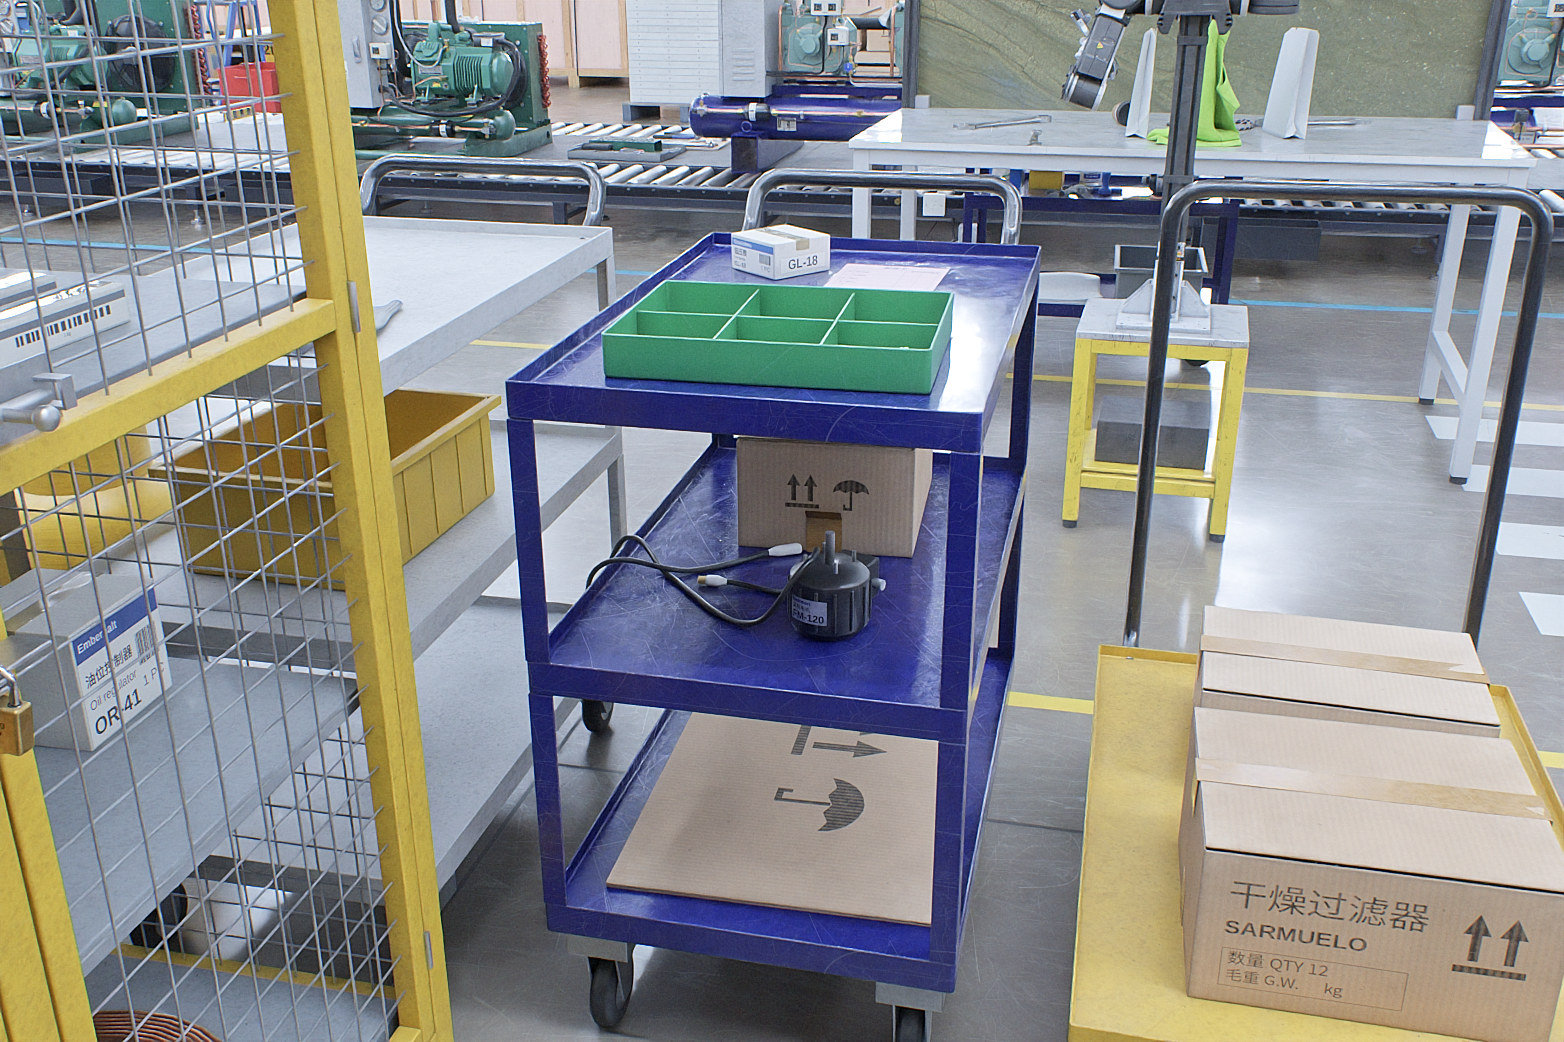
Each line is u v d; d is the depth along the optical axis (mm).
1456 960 1534
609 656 1711
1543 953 1510
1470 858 1527
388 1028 1755
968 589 1496
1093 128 3925
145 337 1160
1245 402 4301
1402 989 1561
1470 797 1629
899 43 6384
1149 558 3267
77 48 7065
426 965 1736
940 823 1609
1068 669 2789
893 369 1538
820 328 1671
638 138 7149
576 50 12123
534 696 1674
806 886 1831
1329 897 1540
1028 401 2202
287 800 2033
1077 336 3258
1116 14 3106
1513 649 2858
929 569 1933
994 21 4245
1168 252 2191
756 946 1732
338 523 1500
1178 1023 1588
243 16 11803
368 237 2321
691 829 1947
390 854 1650
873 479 1934
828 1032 1889
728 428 1493
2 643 1015
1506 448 2165
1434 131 3789
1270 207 5727
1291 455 3880
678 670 1678
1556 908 1488
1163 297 2212
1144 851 1876
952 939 1662
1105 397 3534
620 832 1955
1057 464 3829
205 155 7095
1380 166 3455
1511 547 3311
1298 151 3511
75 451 1076
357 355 1460
